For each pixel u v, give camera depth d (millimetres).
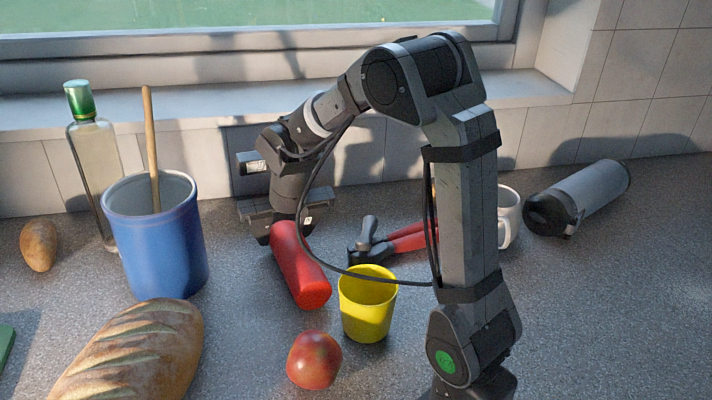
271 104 901
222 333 671
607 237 881
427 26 1041
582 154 1094
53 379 601
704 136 1150
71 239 827
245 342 659
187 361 570
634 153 1129
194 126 851
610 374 634
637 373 637
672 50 995
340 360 586
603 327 701
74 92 657
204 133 867
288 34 982
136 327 565
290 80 1007
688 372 640
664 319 718
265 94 940
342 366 632
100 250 806
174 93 930
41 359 625
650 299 752
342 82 498
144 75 946
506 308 513
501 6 1058
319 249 827
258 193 960
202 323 628
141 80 949
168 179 722
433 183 936
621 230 900
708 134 1149
